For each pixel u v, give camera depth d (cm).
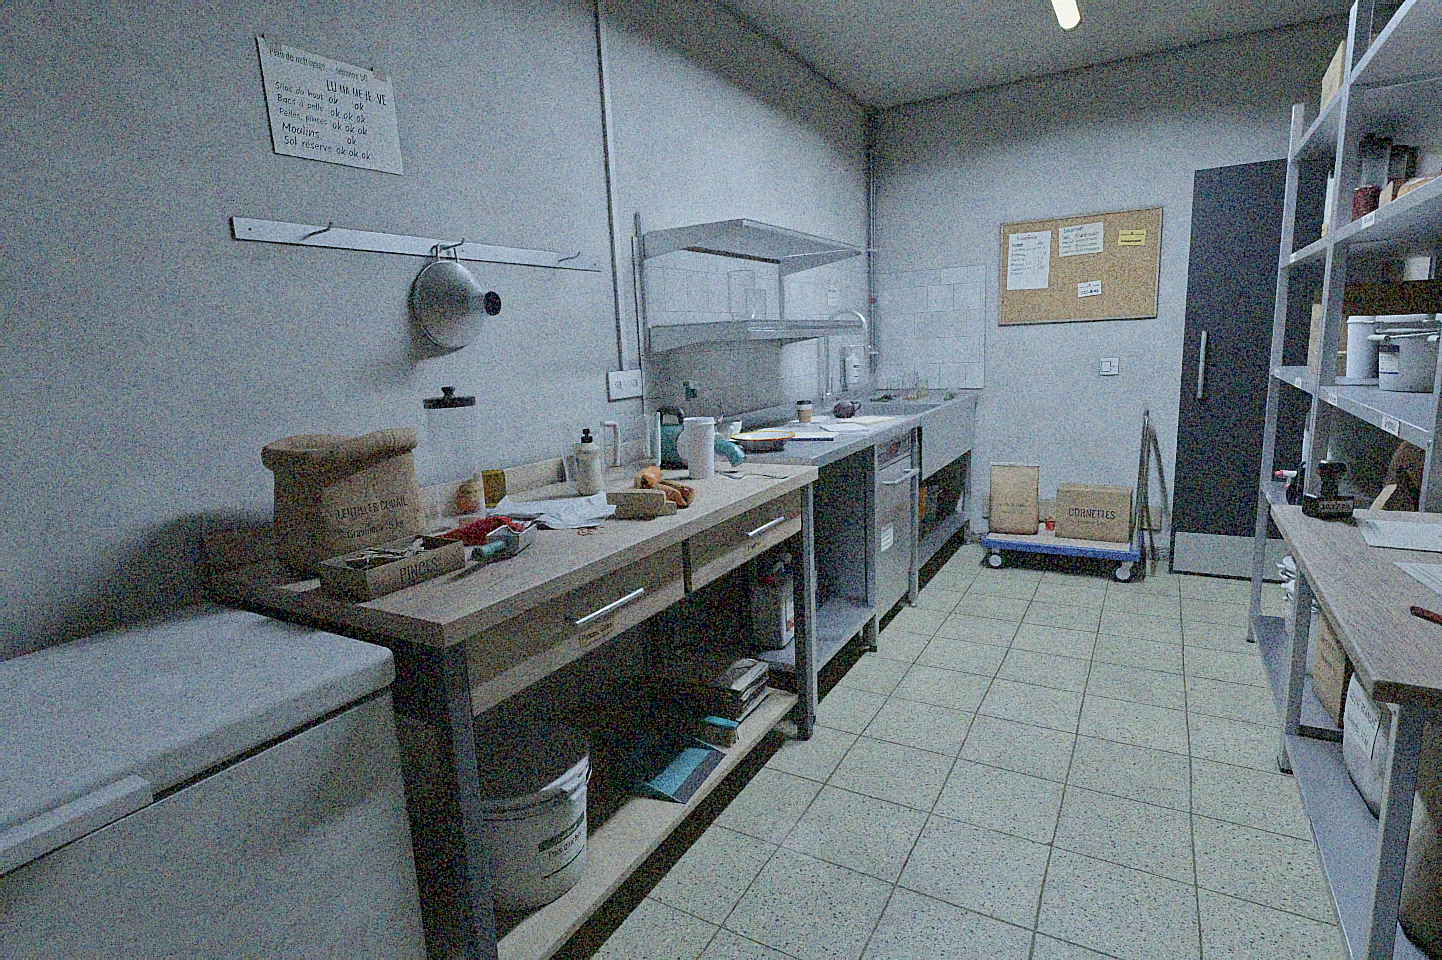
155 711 91.3
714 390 298.4
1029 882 172.9
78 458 124.0
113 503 128.5
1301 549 91.1
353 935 105.4
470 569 134.7
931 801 204.4
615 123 238.2
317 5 154.2
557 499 194.2
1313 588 81.2
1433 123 217.1
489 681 120.9
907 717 249.8
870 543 294.1
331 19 156.9
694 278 281.5
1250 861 176.2
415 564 126.8
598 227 233.7
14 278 115.9
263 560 147.7
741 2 288.9
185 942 86.6
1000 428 432.1
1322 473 104.4
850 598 308.4
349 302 163.7
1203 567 372.3
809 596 233.0
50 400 120.4
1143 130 372.2
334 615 121.6
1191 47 356.8
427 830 177.4
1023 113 397.4
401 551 129.7
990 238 416.6
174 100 133.1
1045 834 189.0
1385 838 120.7
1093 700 255.2
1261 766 213.2
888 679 278.0
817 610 296.0
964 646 303.9
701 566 176.2
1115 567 369.9
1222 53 351.4
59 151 119.8
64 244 120.9
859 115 421.0
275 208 149.1
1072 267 397.7
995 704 255.7
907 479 332.7
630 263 248.6
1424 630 66.5
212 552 139.7
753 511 197.7
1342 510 104.2
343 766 102.7
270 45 146.3
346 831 103.6
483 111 192.6
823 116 378.2
